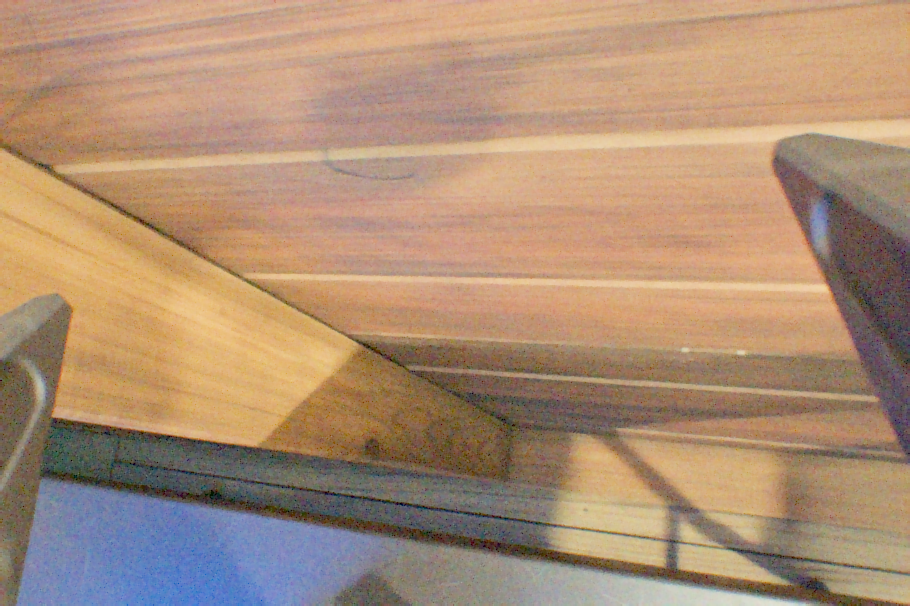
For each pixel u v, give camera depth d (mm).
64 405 245
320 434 432
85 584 325
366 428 499
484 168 198
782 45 129
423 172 206
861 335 53
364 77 158
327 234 272
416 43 143
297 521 301
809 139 62
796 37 127
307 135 190
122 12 145
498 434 904
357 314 406
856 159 55
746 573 874
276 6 137
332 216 251
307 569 292
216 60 159
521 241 253
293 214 254
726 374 444
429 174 206
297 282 350
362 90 164
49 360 70
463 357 502
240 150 205
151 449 1223
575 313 342
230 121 187
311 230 270
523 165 193
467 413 756
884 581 825
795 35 126
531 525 977
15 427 65
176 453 1204
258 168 217
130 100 182
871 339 52
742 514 895
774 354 376
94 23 150
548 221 231
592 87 151
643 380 503
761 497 860
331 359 443
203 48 155
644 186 196
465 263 286
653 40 133
